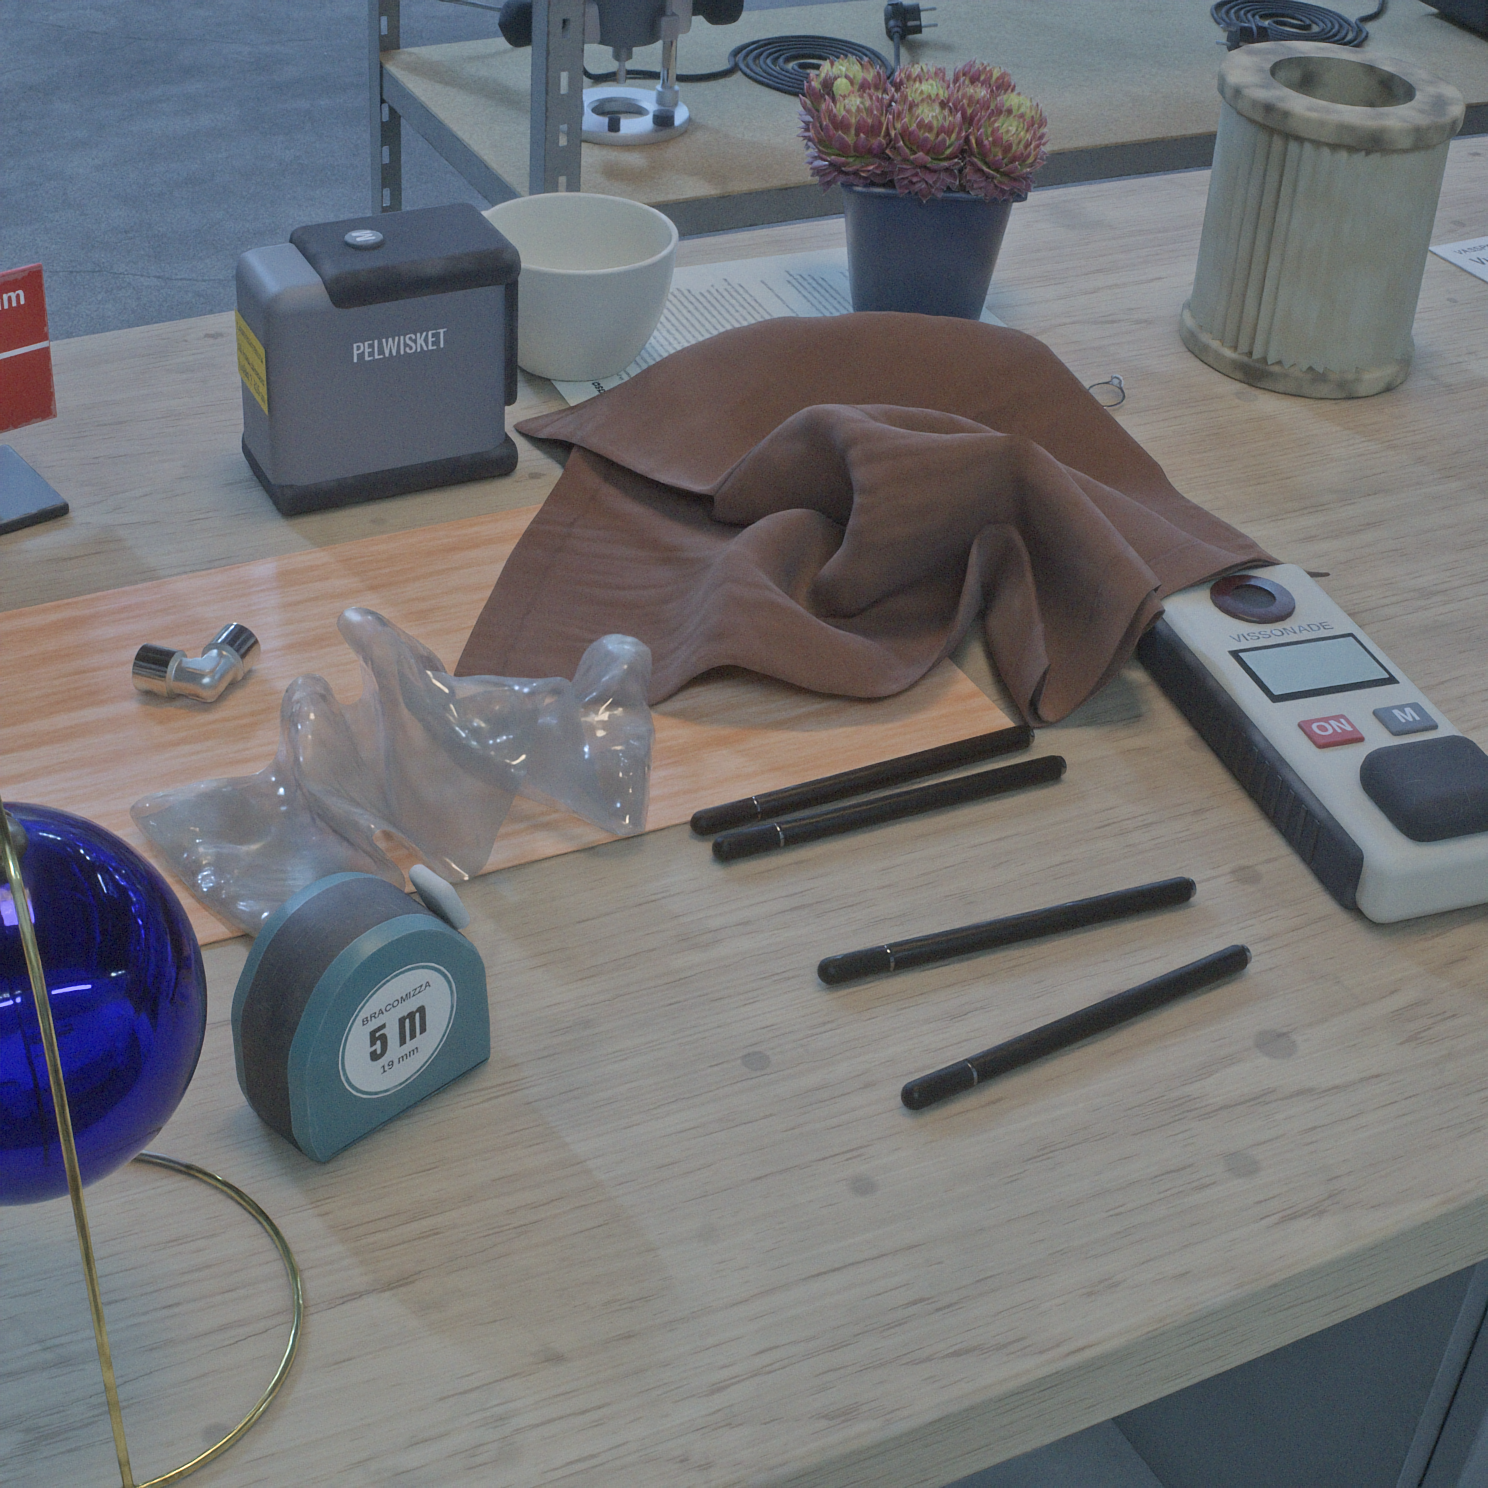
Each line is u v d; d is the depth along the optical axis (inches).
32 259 131.56
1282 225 43.28
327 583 36.85
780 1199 26.68
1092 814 33.12
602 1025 28.92
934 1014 29.45
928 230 44.04
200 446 40.42
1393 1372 35.12
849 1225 26.40
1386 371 44.76
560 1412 23.96
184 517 38.40
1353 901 31.46
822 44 101.94
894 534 35.32
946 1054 28.85
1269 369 44.49
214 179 142.45
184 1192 26.14
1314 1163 27.59
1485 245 51.65
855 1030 29.12
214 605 36.14
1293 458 42.47
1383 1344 35.23
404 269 37.11
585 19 89.16
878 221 43.92
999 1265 26.02
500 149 89.98
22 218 136.35
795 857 31.92
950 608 37.10
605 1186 26.68
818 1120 27.77
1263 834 32.96
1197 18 109.77
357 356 37.54
